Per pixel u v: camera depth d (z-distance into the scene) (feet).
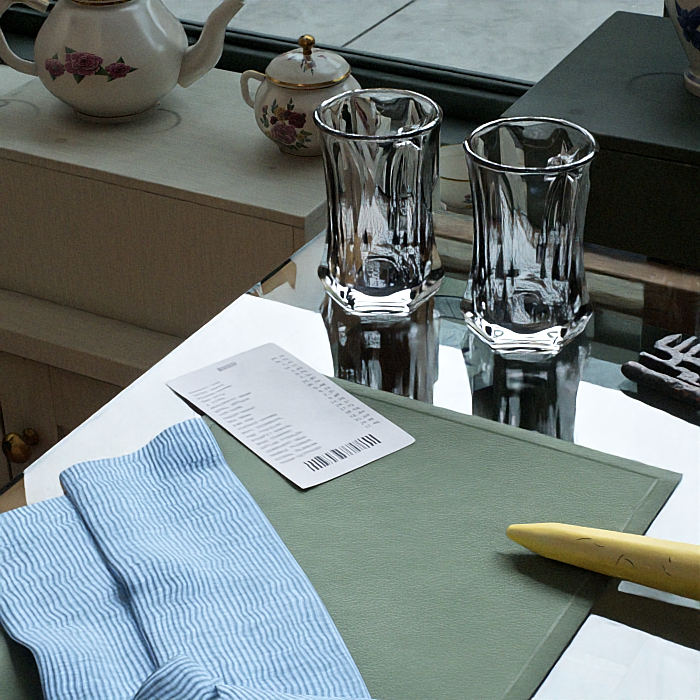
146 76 5.329
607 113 4.286
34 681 2.182
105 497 2.478
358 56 6.861
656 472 2.540
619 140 4.165
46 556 2.383
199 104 5.596
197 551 2.377
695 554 2.255
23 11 7.544
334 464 2.578
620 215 4.262
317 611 2.265
